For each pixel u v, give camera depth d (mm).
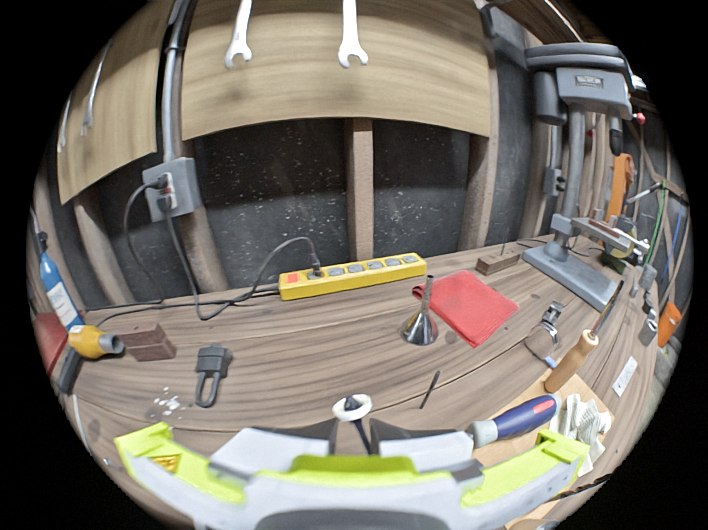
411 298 402
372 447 87
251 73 257
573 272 388
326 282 403
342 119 440
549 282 413
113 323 264
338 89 322
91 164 172
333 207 536
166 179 259
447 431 71
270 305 386
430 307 373
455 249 729
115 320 274
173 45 149
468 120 417
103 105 124
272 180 461
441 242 693
